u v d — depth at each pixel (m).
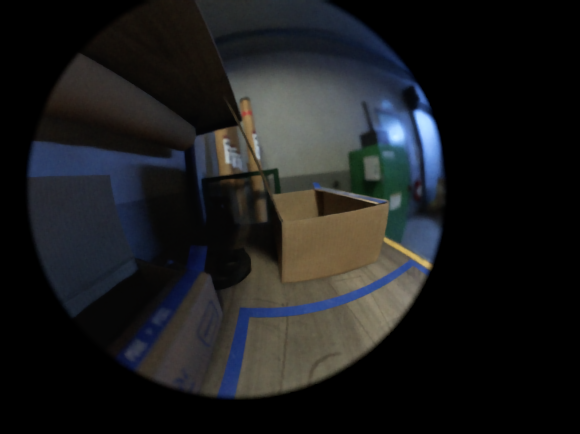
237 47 1.118
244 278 0.216
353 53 0.696
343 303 0.092
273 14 0.497
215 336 0.086
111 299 0.075
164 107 0.232
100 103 0.088
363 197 0.179
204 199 0.701
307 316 0.099
